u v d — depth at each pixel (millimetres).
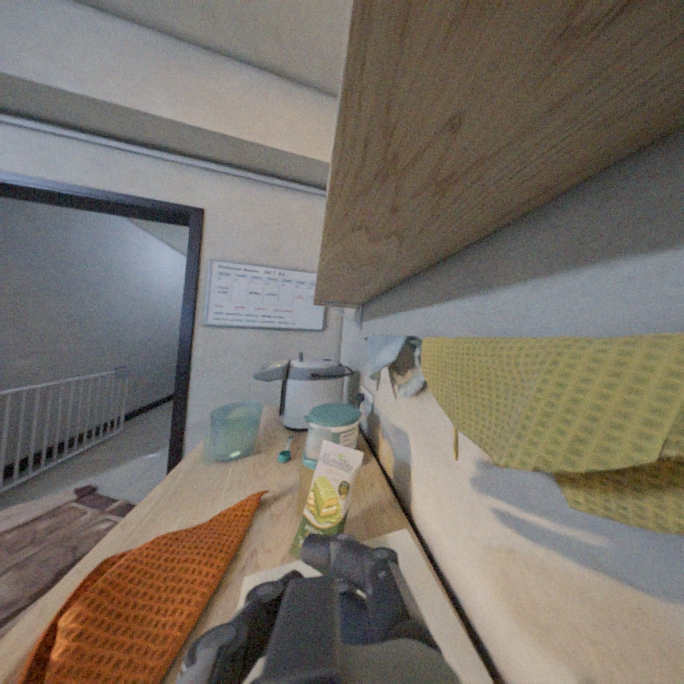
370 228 239
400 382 435
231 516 323
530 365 117
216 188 1076
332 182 170
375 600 75
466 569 234
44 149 897
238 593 234
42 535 853
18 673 172
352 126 124
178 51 862
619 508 114
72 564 756
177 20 811
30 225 1202
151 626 199
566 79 98
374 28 84
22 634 196
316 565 113
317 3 754
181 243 2272
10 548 797
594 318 146
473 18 81
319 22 800
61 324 1392
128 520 317
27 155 883
